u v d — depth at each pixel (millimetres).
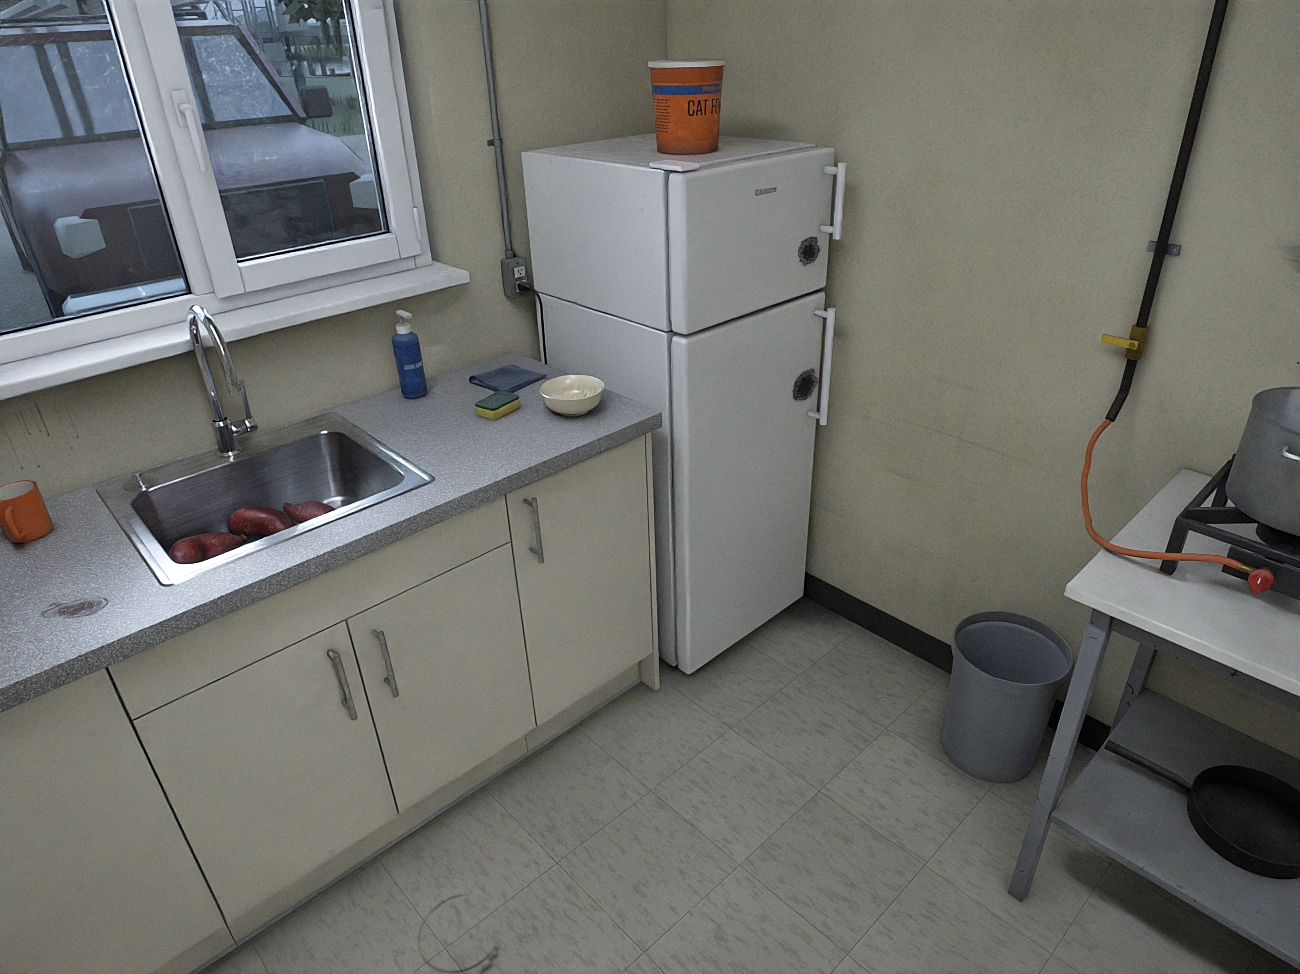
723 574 2378
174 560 1669
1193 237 1615
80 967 1468
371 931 1805
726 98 2329
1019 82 1749
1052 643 2088
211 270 1816
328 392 2067
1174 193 1583
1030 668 2161
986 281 1962
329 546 1506
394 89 1955
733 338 2051
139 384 1763
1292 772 1736
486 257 2247
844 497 2536
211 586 1405
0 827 1293
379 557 1621
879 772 2155
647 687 2459
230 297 1882
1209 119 1526
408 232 2103
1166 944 1721
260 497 1880
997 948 1731
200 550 1714
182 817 1513
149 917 1533
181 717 1446
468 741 1969
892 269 2137
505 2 2034
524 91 2154
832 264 2267
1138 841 1606
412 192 2096
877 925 1786
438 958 1749
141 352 1674
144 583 1418
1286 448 1257
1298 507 1283
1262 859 1504
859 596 2637
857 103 2042
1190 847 1589
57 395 1663
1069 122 1706
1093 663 1483
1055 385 1928
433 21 1929
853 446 2440
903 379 2231
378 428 1949
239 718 1527
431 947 1770
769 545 2497
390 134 1985
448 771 1957
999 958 1712
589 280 2117
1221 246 1585
